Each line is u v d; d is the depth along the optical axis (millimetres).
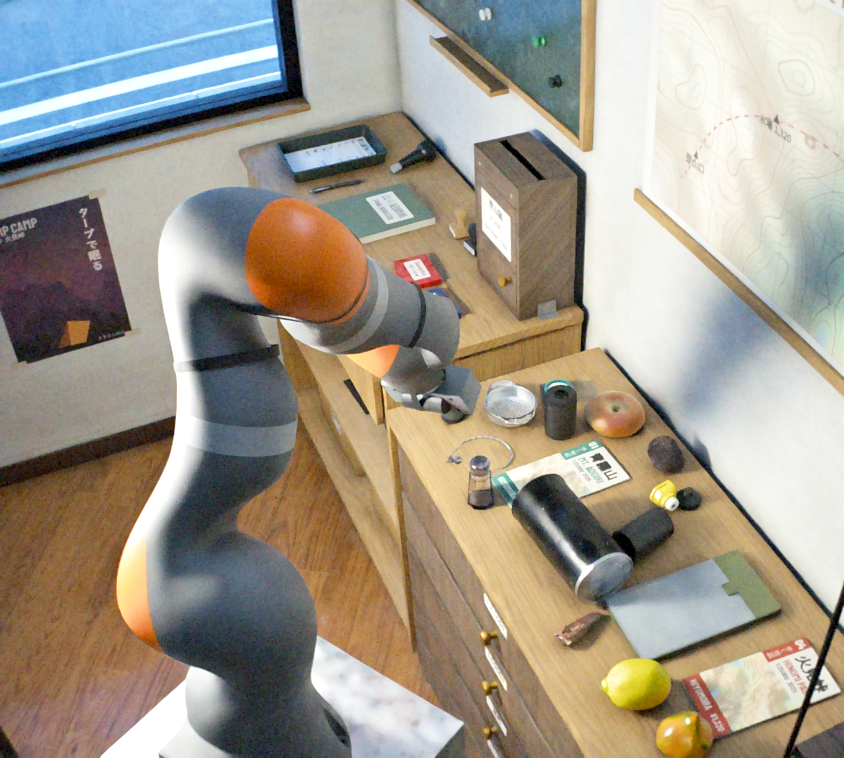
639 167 1858
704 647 1627
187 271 1189
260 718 1335
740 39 1464
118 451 3296
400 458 2109
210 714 1362
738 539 1787
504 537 1823
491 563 1782
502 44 2197
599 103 1921
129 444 3297
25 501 3156
